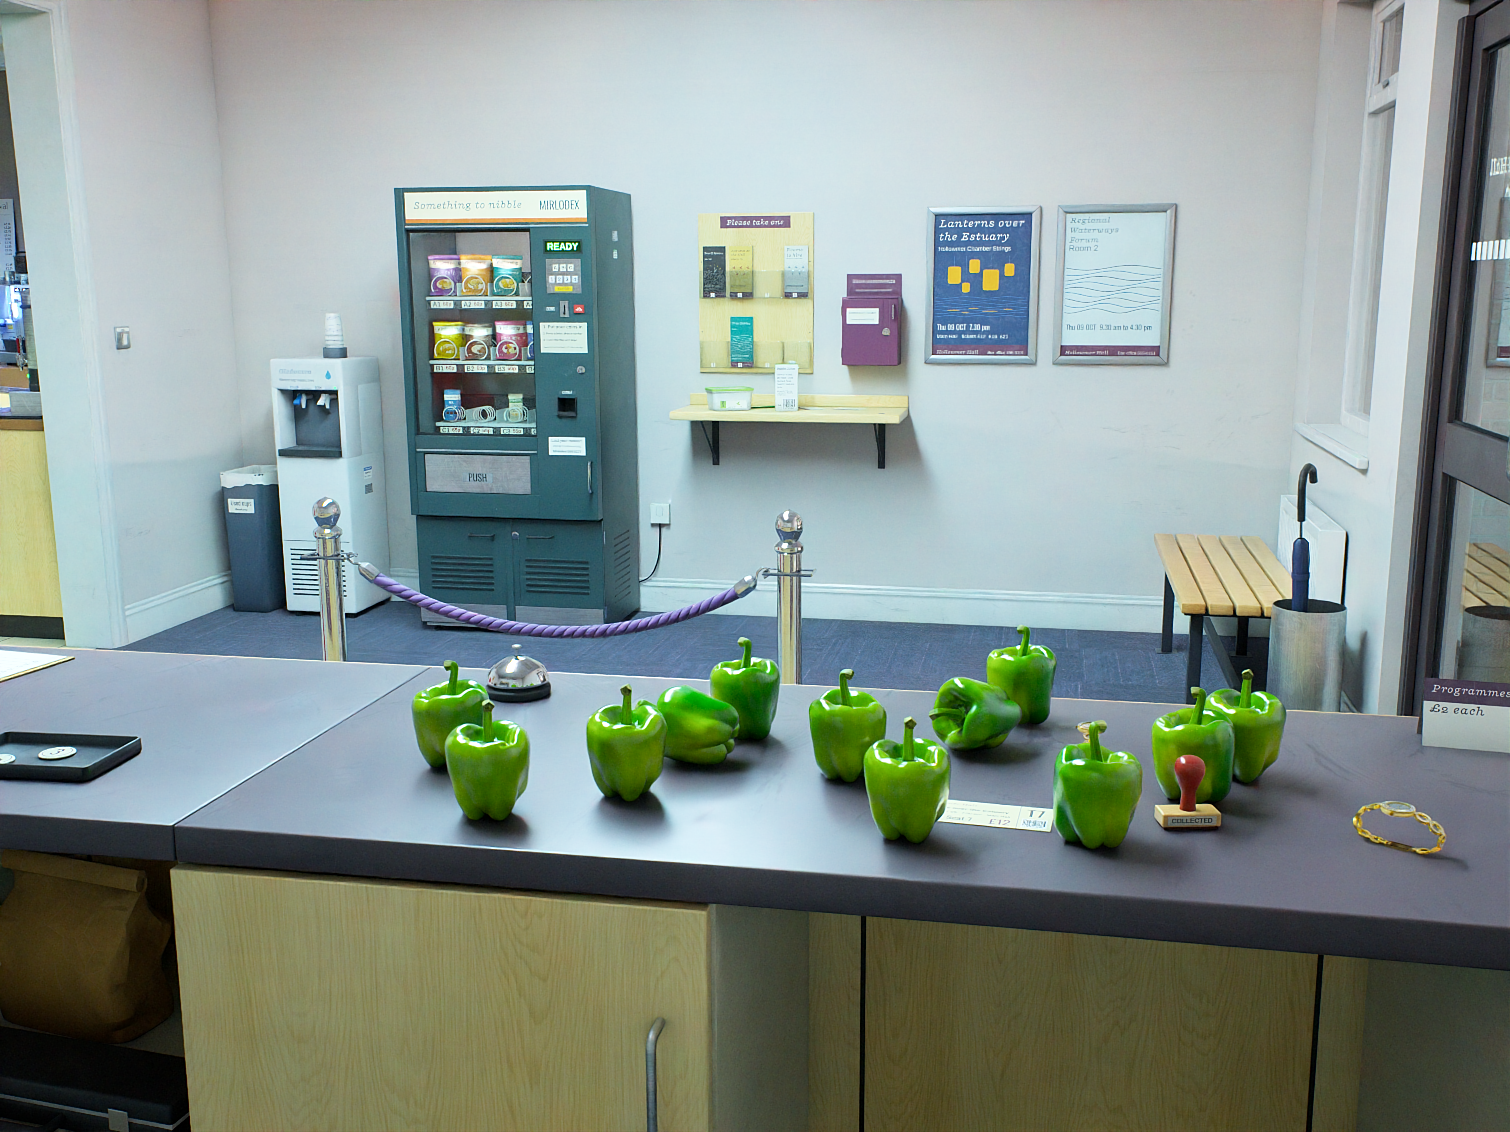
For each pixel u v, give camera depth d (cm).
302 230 638.5
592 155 607.4
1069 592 603.5
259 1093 146.8
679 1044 136.6
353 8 615.2
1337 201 527.7
